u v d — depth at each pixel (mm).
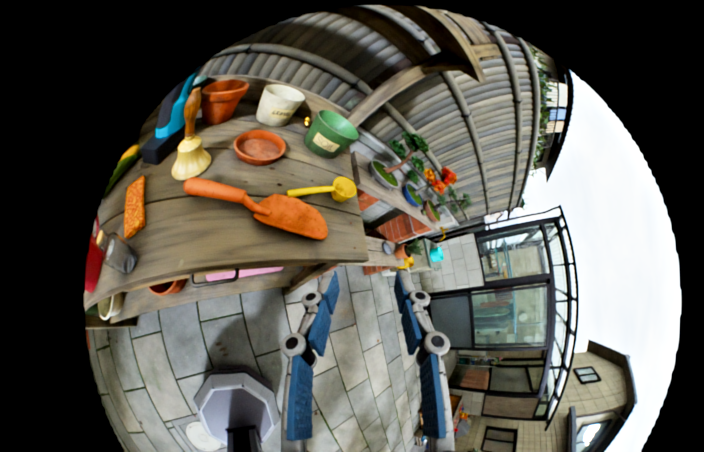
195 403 250
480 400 1949
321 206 277
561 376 1013
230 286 455
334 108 197
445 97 220
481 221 1684
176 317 332
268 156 163
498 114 221
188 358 360
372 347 1490
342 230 314
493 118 259
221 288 422
